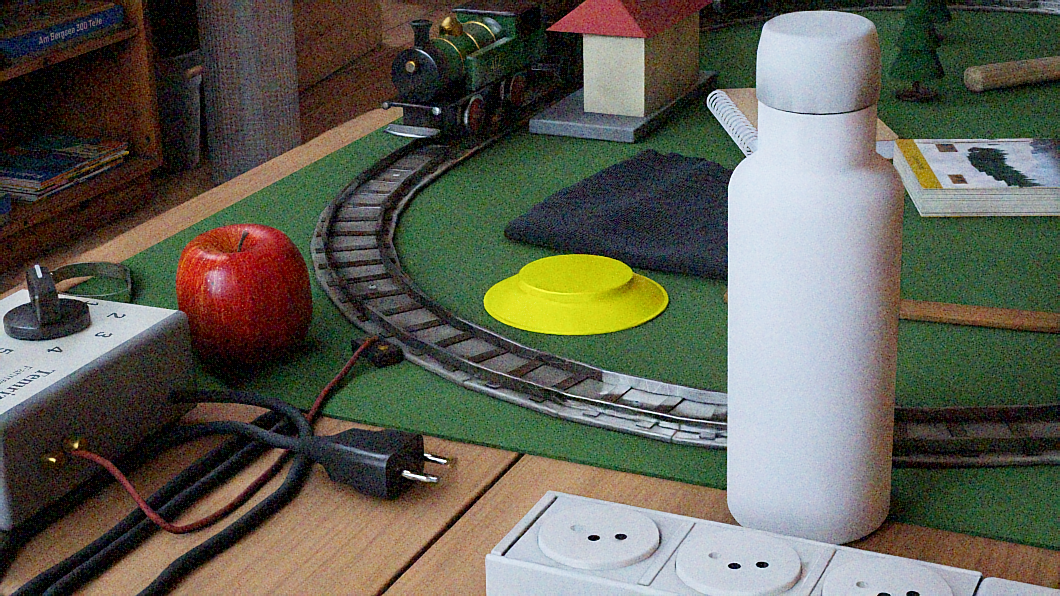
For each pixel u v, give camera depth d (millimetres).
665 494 808
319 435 875
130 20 3478
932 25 1434
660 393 898
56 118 3644
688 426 855
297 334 954
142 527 776
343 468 813
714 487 812
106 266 1088
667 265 1074
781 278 709
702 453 842
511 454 850
